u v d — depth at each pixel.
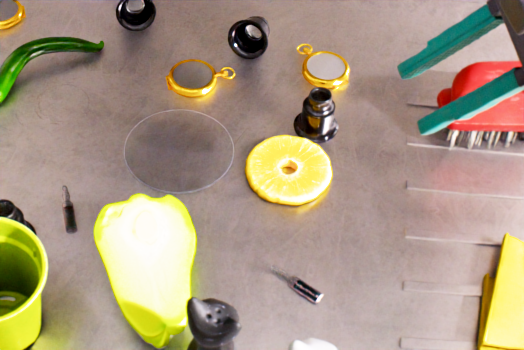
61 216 0.665
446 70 0.790
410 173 0.691
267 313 0.586
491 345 0.533
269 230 0.650
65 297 0.601
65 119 0.755
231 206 0.671
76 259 0.630
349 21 0.858
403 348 0.553
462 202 0.661
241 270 0.619
